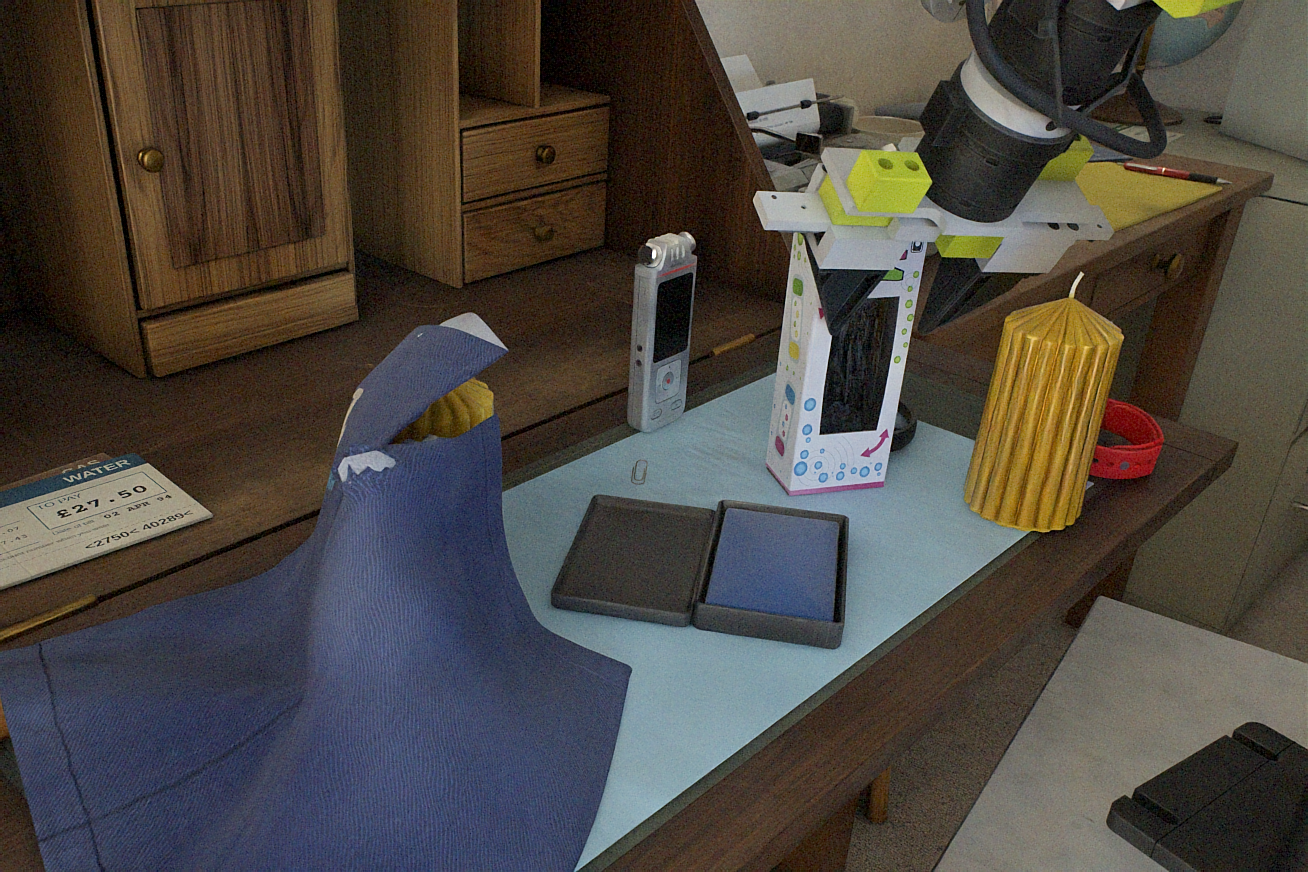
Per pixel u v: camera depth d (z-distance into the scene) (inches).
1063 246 24.14
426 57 36.96
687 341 30.17
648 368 29.36
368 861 16.31
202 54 30.00
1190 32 72.16
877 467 27.98
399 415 18.89
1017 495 26.46
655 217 42.11
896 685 21.82
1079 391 25.05
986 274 24.53
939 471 29.17
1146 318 70.62
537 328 36.87
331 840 16.32
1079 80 19.89
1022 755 24.17
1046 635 75.37
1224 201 57.62
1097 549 26.29
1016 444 26.06
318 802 16.46
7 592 23.49
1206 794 22.74
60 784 18.08
